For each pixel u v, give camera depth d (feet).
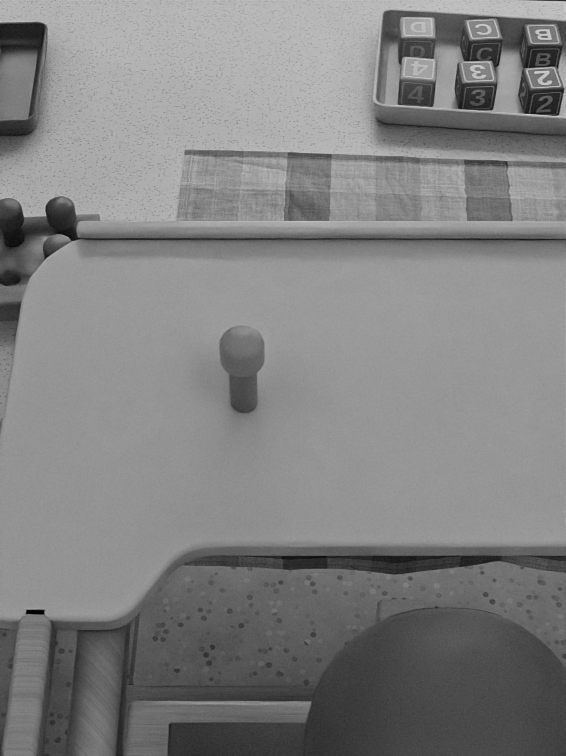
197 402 2.522
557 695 1.612
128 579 2.290
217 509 2.377
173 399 2.527
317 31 4.446
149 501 2.387
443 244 2.772
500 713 1.554
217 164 4.047
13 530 2.350
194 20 4.483
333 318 2.649
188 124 4.163
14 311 3.635
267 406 2.516
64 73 4.316
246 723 2.560
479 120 4.092
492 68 4.133
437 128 4.151
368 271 2.726
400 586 5.082
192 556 2.347
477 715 1.550
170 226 2.760
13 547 2.329
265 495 2.395
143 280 2.712
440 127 4.154
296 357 2.589
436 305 2.670
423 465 2.434
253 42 4.411
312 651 4.916
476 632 1.653
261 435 2.475
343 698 1.645
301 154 4.074
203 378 2.557
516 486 2.406
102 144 4.108
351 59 4.356
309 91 4.259
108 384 2.549
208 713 2.831
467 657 1.609
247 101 4.229
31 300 2.679
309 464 2.436
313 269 2.730
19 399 2.527
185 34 4.437
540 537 2.340
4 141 4.118
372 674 1.632
